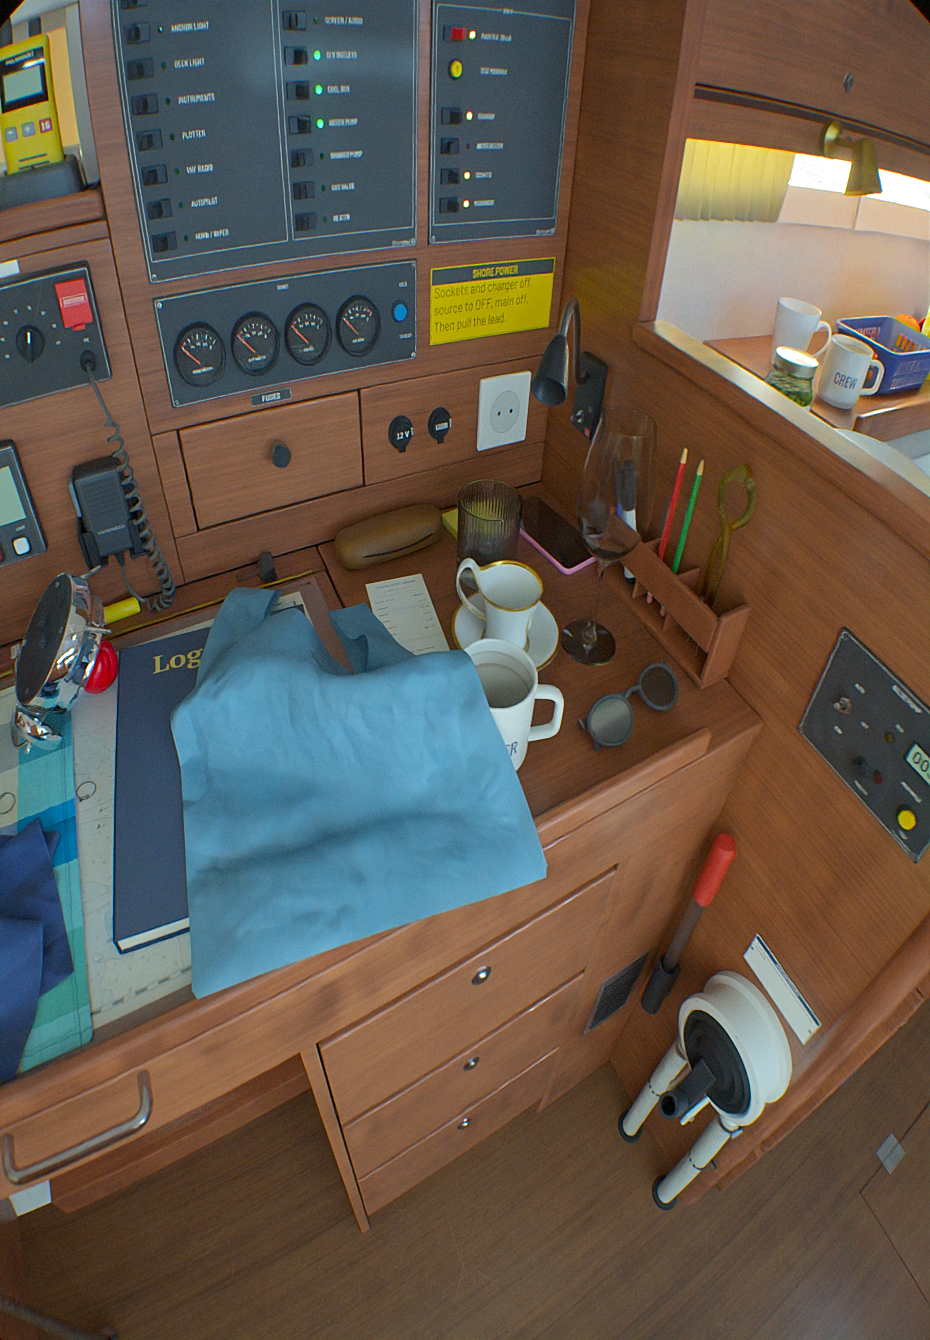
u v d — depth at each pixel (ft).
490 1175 3.604
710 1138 2.878
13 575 2.145
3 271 1.667
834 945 2.140
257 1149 3.602
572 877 2.092
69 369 1.862
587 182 2.391
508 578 2.342
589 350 2.648
